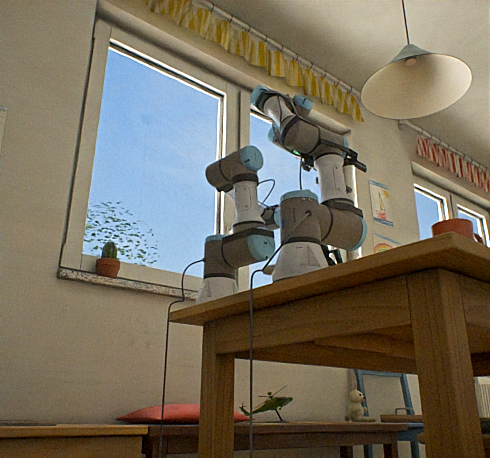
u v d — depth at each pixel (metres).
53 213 1.792
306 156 1.300
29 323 1.639
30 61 1.898
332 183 1.211
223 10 2.673
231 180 1.359
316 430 1.801
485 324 0.891
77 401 1.667
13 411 1.539
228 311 1.227
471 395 0.797
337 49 2.954
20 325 1.619
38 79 1.899
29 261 1.693
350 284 0.970
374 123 3.392
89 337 1.752
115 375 1.774
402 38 2.865
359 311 0.951
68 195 1.954
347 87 3.152
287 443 1.745
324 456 2.290
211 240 1.376
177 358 1.949
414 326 0.852
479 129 3.769
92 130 2.078
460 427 0.755
